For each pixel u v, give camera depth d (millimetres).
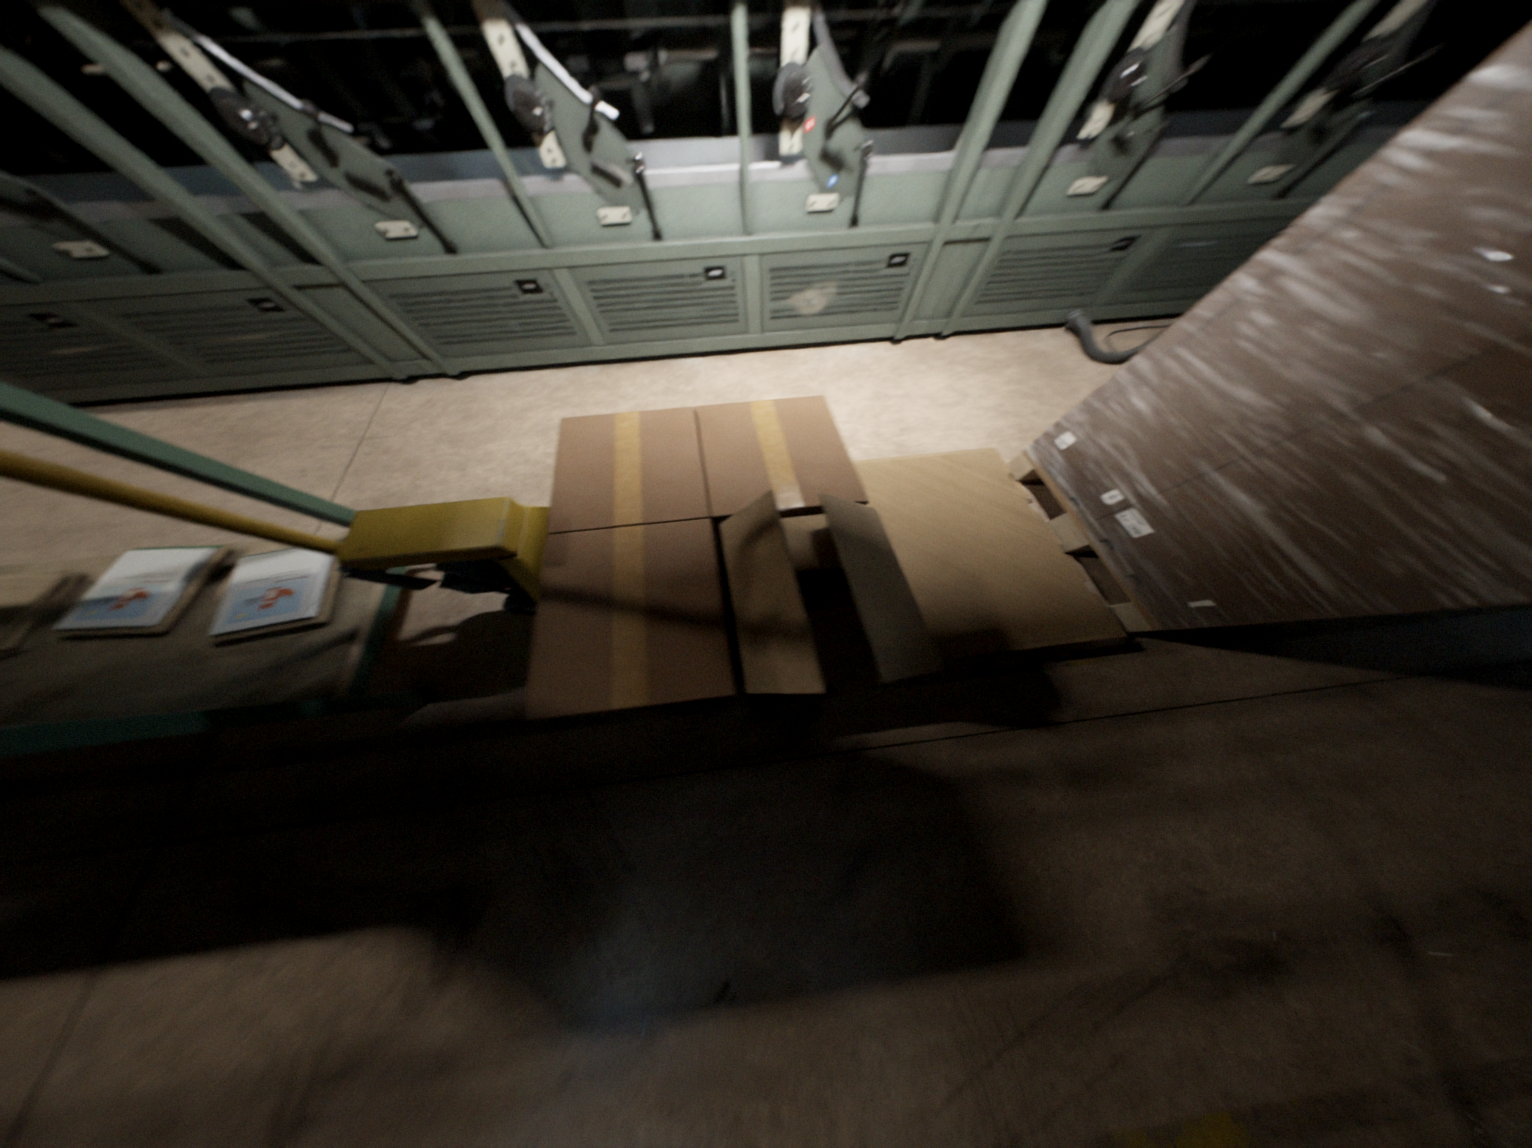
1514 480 387
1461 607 430
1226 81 1283
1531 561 385
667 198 965
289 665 671
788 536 554
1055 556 819
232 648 688
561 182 912
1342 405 490
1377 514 479
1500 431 393
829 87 806
